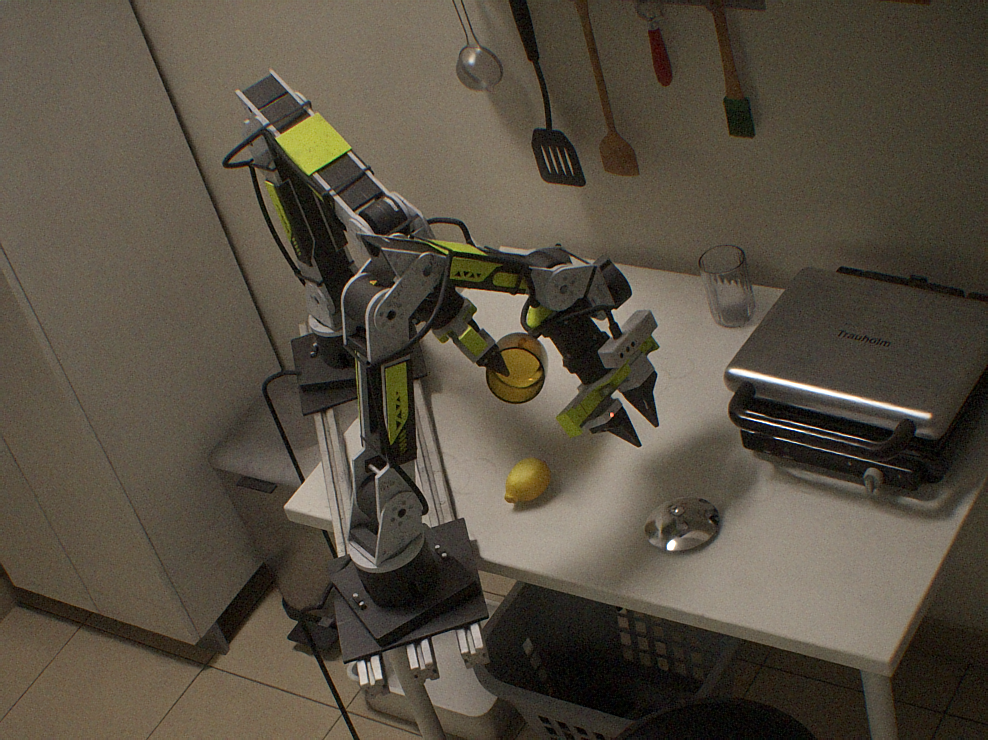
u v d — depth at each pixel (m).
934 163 2.371
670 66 2.456
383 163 2.961
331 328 2.642
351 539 2.309
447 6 2.641
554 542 2.396
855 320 2.362
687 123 2.557
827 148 2.453
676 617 2.270
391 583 2.286
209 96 3.072
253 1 2.849
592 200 2.768
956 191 2.383
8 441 3.278
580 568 2.350
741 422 2.307
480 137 2.800
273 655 3.494
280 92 2.408
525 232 2.898
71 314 3.017
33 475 3.319
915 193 2.424
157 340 3.199
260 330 3.418
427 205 2.977
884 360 2.293
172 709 3.463
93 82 2.944
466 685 3.302
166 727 3.434
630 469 2.455
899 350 2.299
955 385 2.230
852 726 3.008
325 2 2.767
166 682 3.519
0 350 3.059
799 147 2.478
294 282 3.316
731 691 2.987
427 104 2.810
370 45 2.783
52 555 3.514
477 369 2.694
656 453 2.464
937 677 3.030
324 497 2.583
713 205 2.642
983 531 2.808
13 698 3.604
